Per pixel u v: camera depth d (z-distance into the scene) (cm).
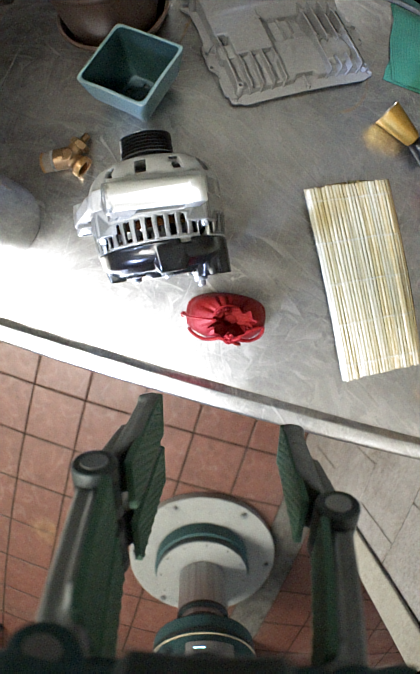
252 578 146.8
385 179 47.0
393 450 51.2
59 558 11.7
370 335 49.4
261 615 154.4
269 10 42.3
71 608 9.2
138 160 35.3
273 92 45.9
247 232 48.8
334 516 15.2
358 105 46.9
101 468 15.6
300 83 45.8
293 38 43.8
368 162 47.9
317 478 18.0
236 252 49.1
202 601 111.3
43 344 49.2
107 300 49.5
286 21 44.4
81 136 47.2
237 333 41.6
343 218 47.8
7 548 150.0
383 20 45.1
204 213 36.3
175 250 36.1
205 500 142.4
